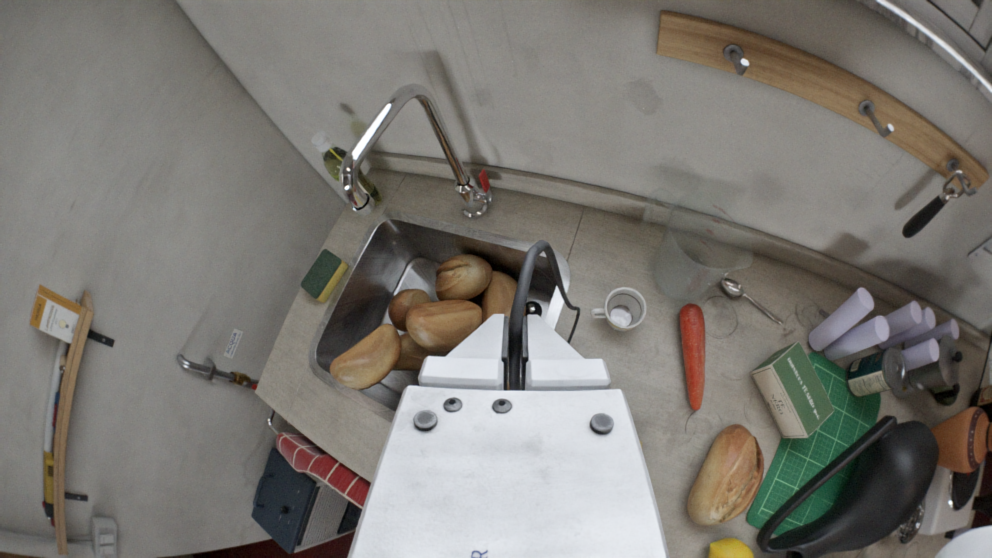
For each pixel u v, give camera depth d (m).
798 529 0.273
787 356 0.353
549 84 0.396
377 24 0.375
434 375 0.098
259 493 0.809
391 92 0.508
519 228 0.602
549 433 0.075
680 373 0.447
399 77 0.469
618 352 0.481
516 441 0.073
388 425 0.500
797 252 0.430
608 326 0.500
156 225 0.493
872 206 0.278
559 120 0.450
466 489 0.062
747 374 0.419
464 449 0.071
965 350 0.245
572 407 0.082
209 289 0.668
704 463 0.351
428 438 0.074
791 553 0.266
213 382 0.708
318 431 0.515
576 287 0.536
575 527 0.053
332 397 0.538
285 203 0.847
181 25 0.372
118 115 0.328
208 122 0.546
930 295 0.291
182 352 0.606
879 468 0.211
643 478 0.061
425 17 0.349
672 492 0.378
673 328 0.477
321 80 0.521
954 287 0.231
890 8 0.087
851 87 0.179
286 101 0.615
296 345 0.597
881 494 0.186
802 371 0.338
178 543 0.514
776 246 0.448
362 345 0.536
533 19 0.313
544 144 0.509
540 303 0.700
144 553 0.379
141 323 0.486
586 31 0.305
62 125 0.208
